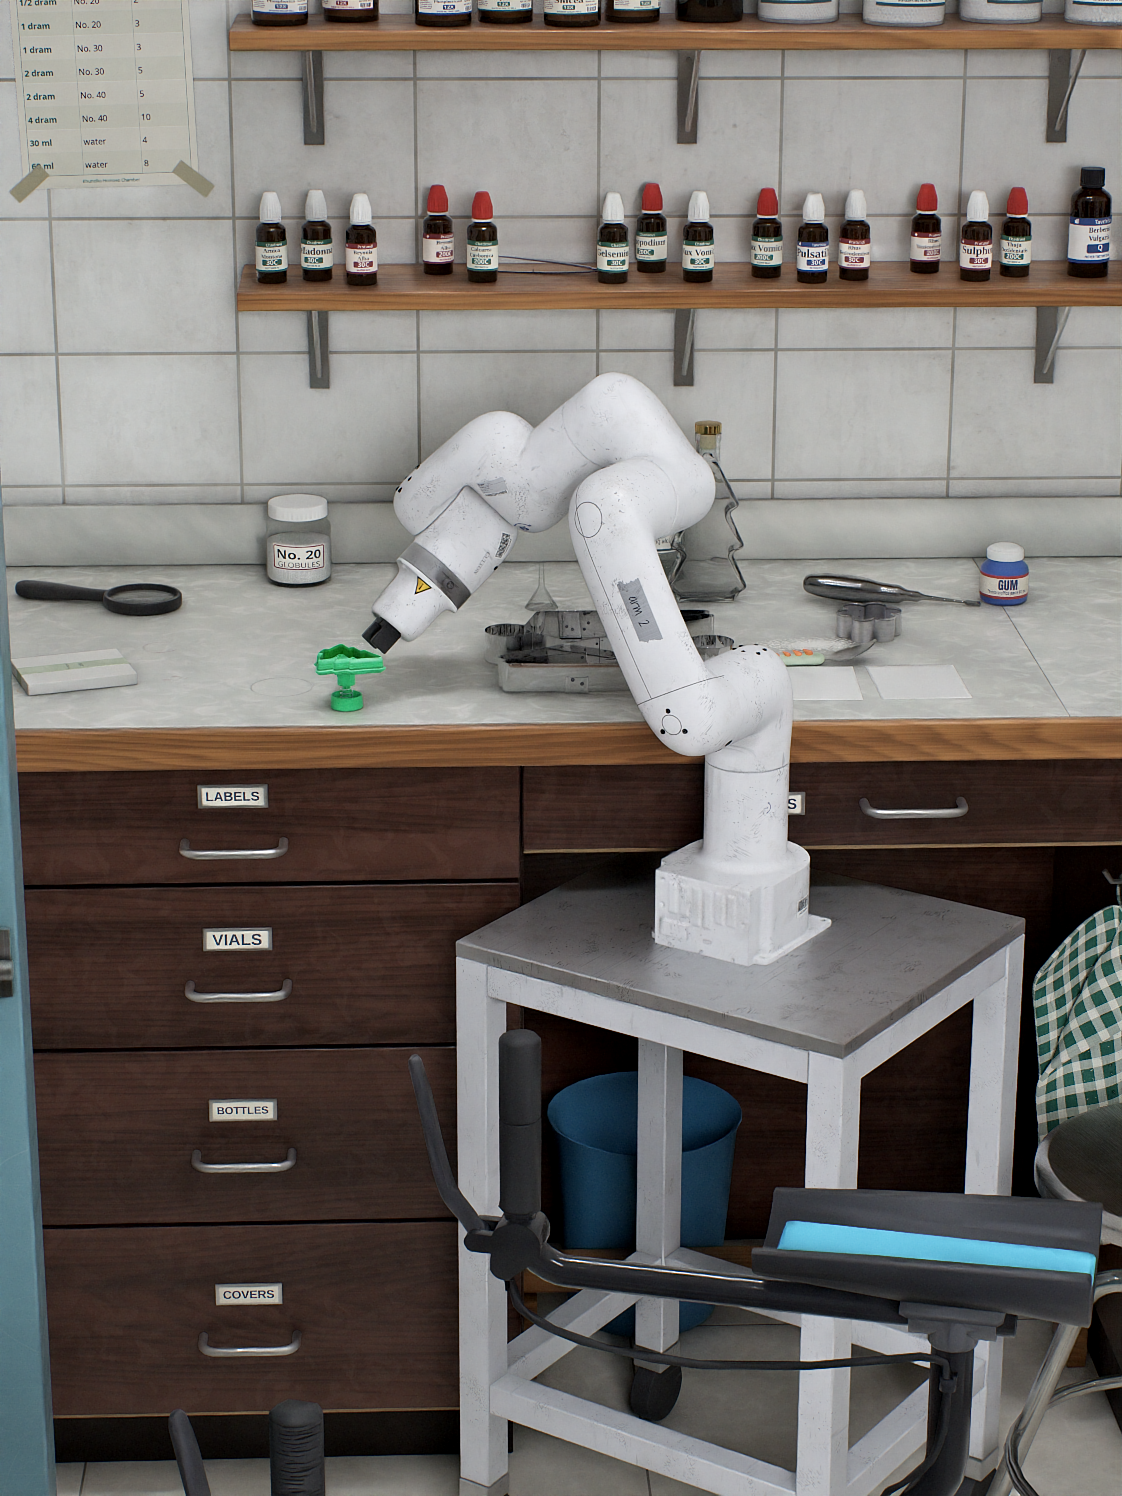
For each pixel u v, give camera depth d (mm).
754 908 3001
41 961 3179
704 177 3542
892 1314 1849
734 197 3550
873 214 3564
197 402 3595
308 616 3451
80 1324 3310
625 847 3171
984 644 3363
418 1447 3467
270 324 3571
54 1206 3266
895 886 3804
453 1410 3455
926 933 3092
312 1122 3250
